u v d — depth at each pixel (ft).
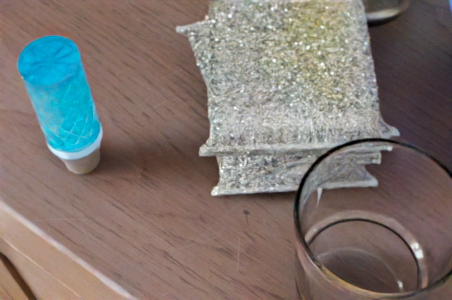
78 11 1.571
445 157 1.414
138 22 1.555
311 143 1.177
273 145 1.180
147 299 1.311
